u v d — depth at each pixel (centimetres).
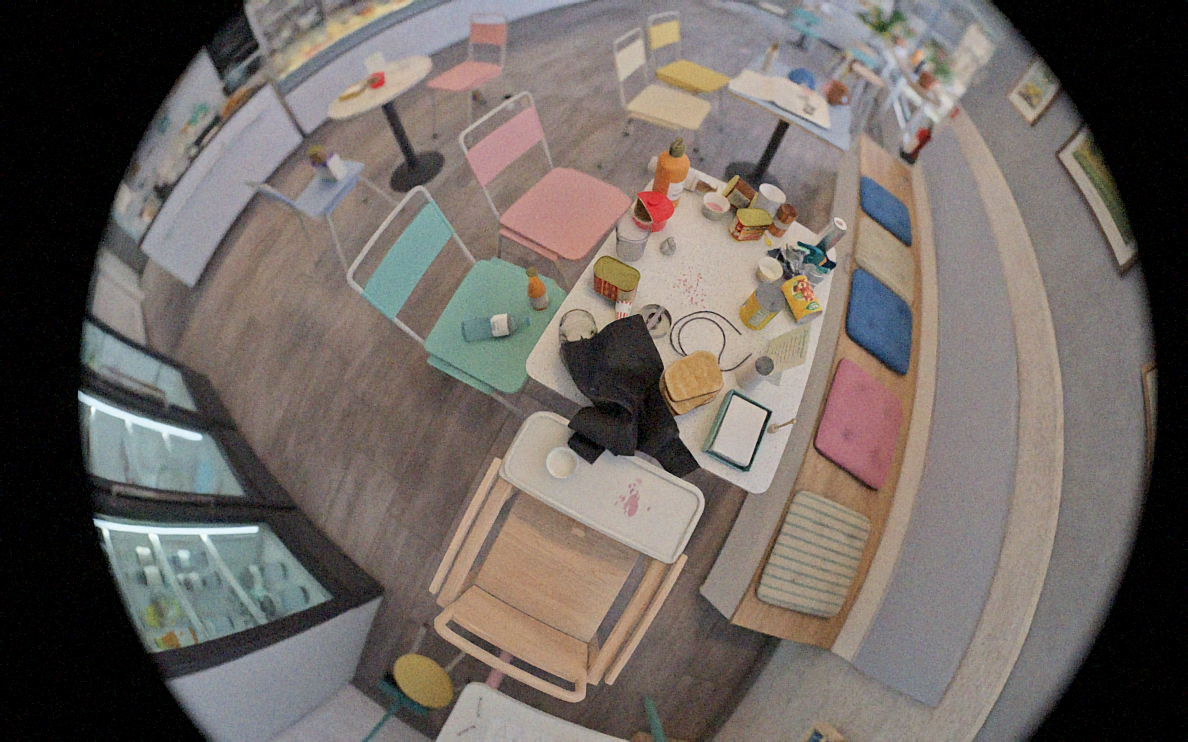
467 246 166.1
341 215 168.9
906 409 113.2
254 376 138.8
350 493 131.6
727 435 71.5
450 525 133.6
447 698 89.1
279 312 149.8
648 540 66.1
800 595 90.1
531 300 102.6
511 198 175.5
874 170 152.8
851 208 151.2
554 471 67.3
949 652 44.4
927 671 46.7
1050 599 24.4
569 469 67.6
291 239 163.1
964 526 63.3
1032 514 42.6
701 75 158.0
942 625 52.2
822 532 95.6
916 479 95.7
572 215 119.5
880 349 114.2
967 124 94.4
